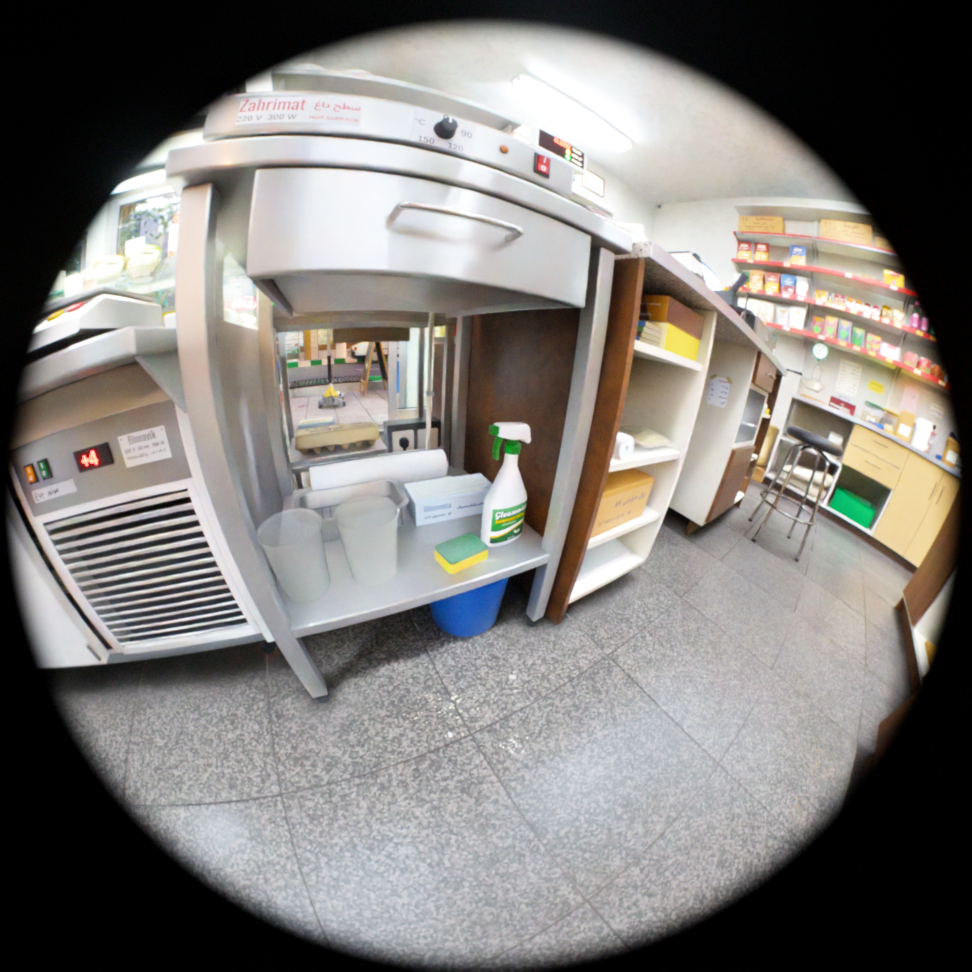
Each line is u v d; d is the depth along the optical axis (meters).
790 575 0.961
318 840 0.268
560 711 0.561
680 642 0.718
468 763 0.452
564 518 0.617
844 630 0.629
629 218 2.330
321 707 0.509
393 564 0.586
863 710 0.339
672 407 0.739
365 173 0.186
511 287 0.324
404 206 0.201
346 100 0.128
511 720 0.541
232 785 0.299
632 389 0.843
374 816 0.334
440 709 0.554
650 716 0.531
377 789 0.381
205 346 0.209
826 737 0.336
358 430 0.961
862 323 1.065
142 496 0.298
